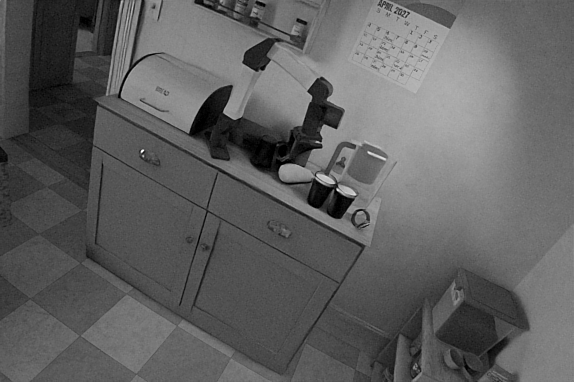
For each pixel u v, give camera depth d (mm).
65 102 2889
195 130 1358
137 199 1438
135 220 1490
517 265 1479
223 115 1257
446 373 1249
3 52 1907
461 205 1460
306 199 1277
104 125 1336
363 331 1858
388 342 1837
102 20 3919
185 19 1516
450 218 1496
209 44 1528
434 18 1224
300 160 1444
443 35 1237
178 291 1569
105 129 1342
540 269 1407
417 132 1404
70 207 1956
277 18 1398
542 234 1395
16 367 1177
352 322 1852
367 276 1737
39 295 1452
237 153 1370
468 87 1282
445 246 1551
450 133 1365
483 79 1255
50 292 1487
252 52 1125
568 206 1321
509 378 1178
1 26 1841
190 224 1388
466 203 1450
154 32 1585
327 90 1110
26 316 1351
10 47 1921
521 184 1350
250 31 1452
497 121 1294
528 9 1121
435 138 1391
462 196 1444
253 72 1163
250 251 1354
